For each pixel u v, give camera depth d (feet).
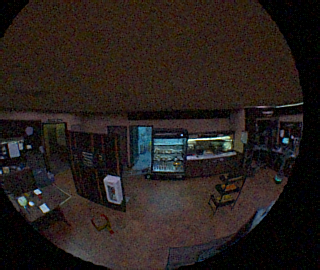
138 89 2.992
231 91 2.709
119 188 5.286
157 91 3.255
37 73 1.162
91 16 0.524
